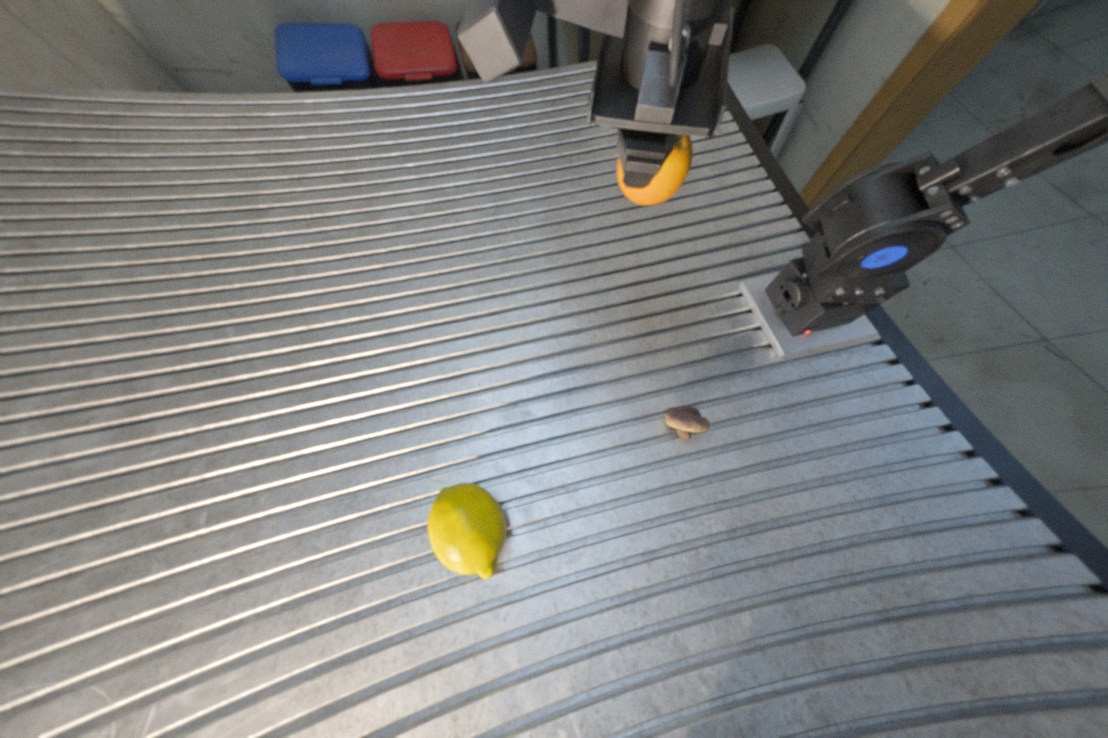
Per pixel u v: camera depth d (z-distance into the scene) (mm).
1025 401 1387
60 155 661
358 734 370
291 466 464
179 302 557
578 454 467
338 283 575
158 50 1519
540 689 378
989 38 1146
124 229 607
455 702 385
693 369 516
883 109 1252
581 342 534
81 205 621
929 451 473
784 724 373
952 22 1100
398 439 476
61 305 556
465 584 411
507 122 729
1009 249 1645
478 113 738
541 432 479
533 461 464
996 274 1598
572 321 549
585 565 418
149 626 407
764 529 445
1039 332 1493
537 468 472
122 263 583
